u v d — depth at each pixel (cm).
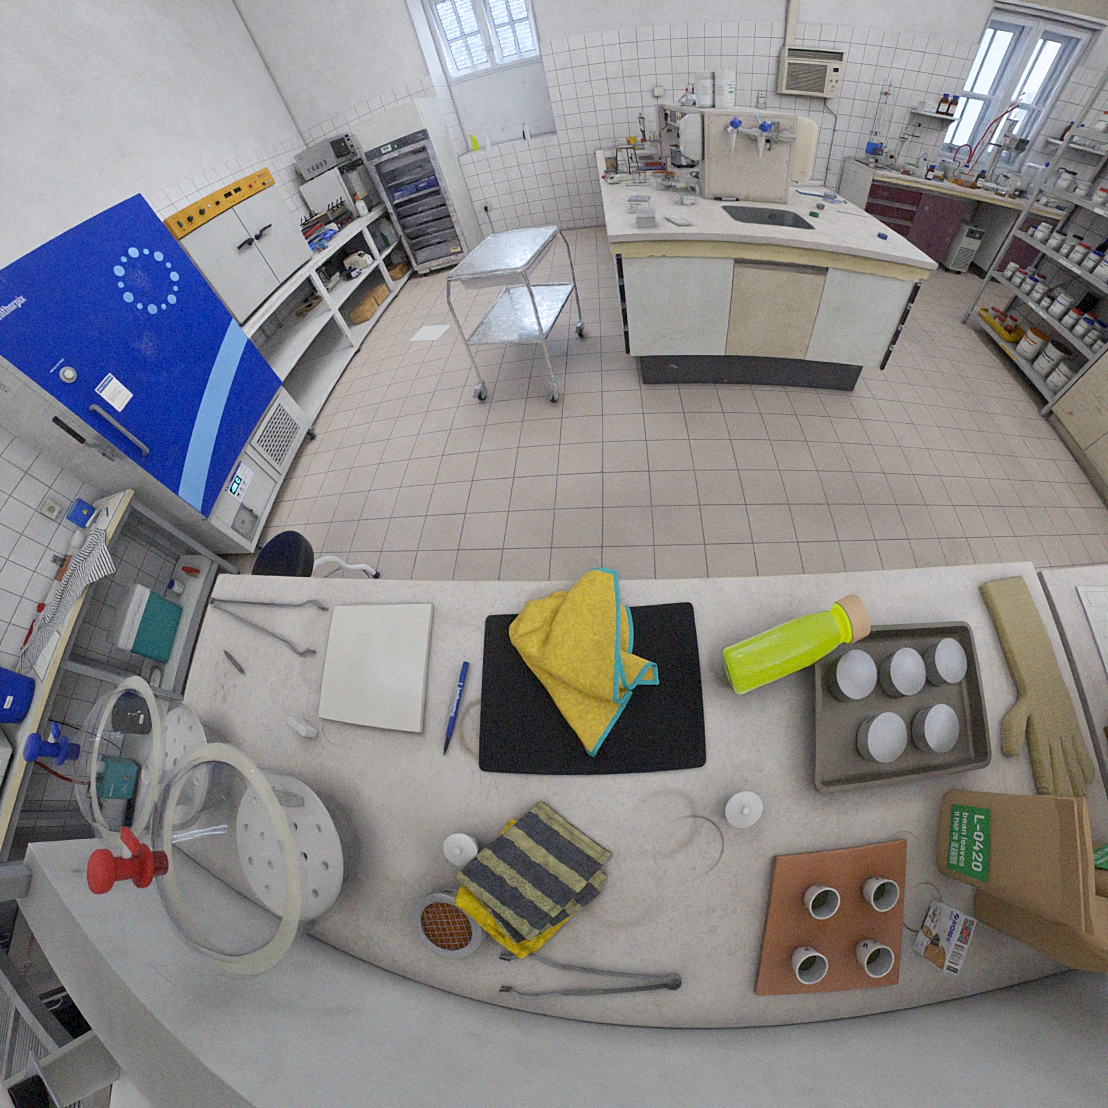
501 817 44.6
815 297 130.5
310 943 34.8
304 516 207.1
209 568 177.6
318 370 279.8
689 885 35.8
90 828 103.8
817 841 34.4
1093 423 104.5
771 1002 24.7
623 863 39.0
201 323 134.8
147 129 106.5
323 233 243.5
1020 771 28.3
